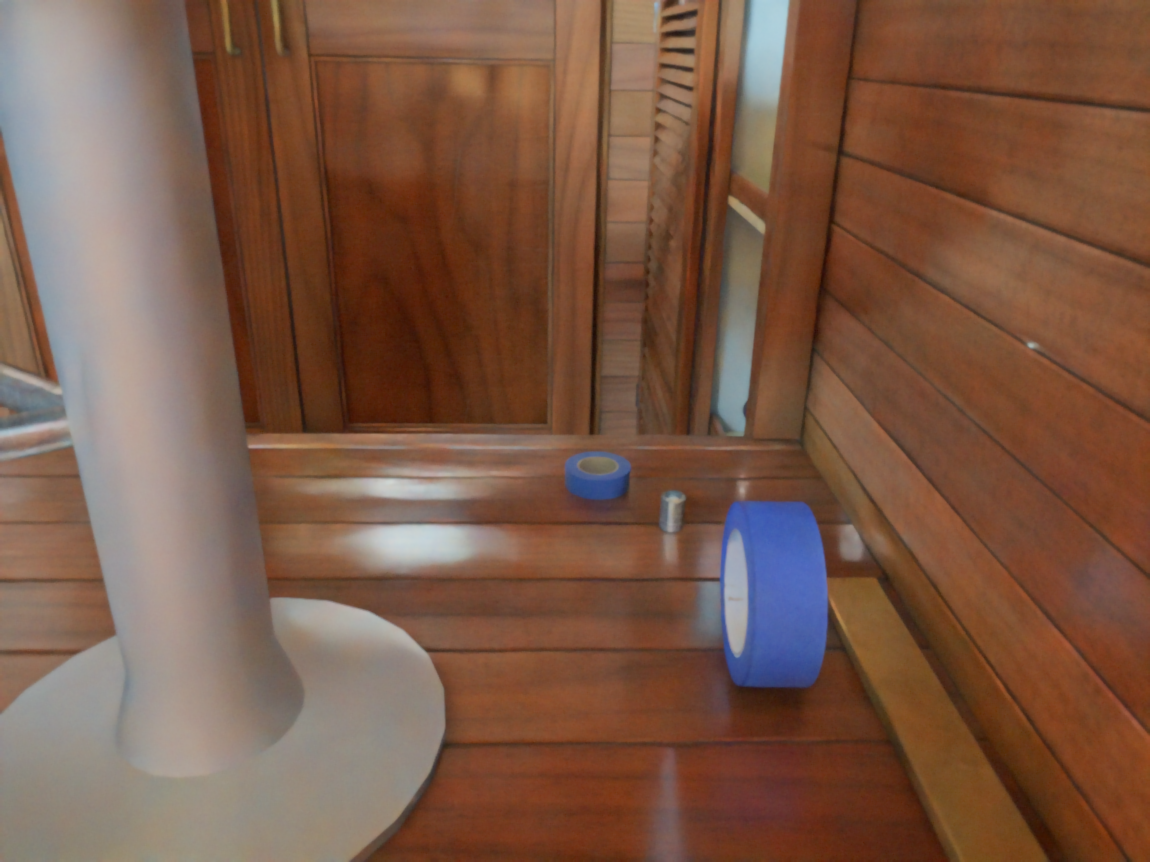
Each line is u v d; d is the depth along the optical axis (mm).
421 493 807
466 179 1804
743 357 1267
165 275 381
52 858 427
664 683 572
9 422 410
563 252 1859
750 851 454
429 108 1748
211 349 410
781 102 819
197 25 1667
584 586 673
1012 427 507
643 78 1772
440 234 1847
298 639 579
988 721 533
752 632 512
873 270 724
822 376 857
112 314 377
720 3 1113
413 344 1940
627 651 602
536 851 451
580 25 1687
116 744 483
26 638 603
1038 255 481
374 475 839
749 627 520
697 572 694
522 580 679
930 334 616
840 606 634
